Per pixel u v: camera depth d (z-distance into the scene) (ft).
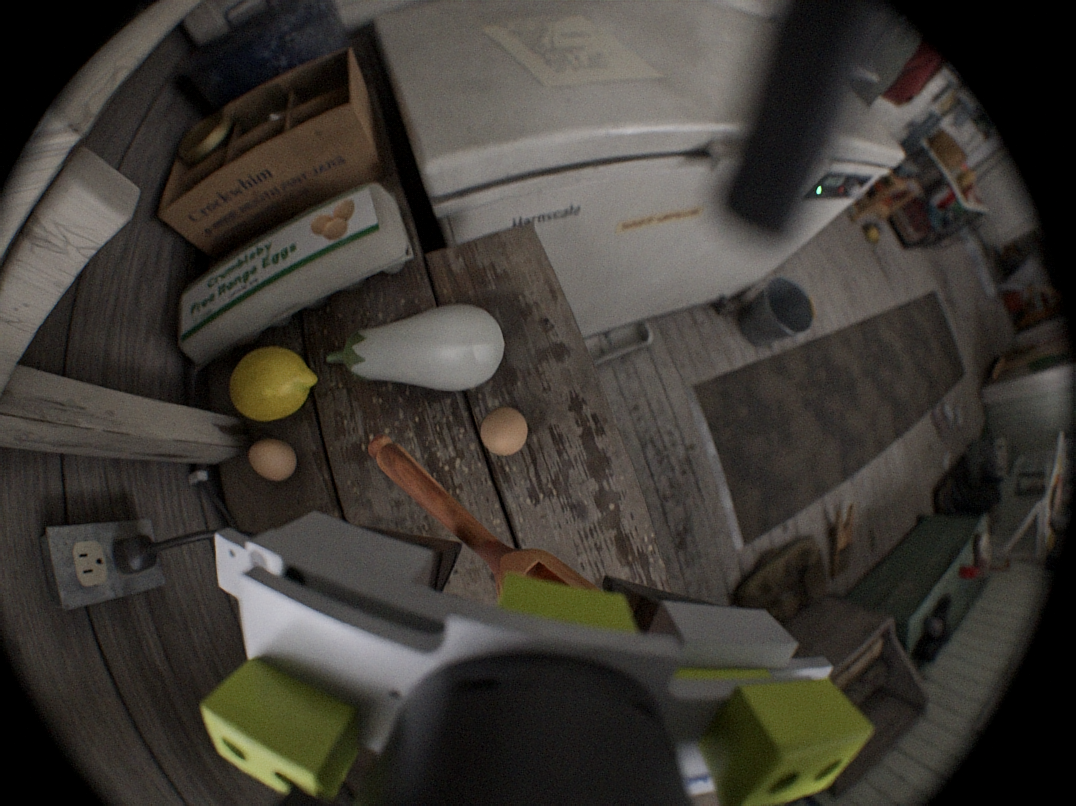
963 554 2.133
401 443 1.076
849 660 2.260
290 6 0.696
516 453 1.067
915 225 4.328
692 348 4.091
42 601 0.273
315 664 0.184
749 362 4.061
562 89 1.070
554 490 1.050
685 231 1.990
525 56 1.113
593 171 1.274
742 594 3.507
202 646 0.750
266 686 0.169
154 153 0.833
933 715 1.267
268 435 1.086
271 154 0.880
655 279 2.675
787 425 3.924
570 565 1.018
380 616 0.214
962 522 2.591
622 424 3.973
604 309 3.034
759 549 3.724
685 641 0.235
